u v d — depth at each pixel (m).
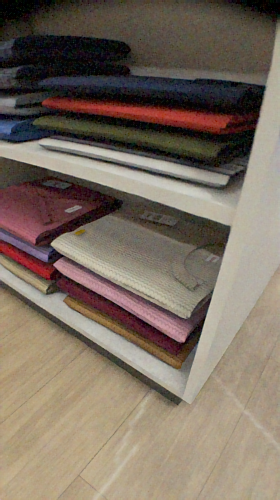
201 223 0.632
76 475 0.467
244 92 0.239
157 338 0.479
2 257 0.712
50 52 0.375
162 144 0.289
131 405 0.574
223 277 0.300
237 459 0.499
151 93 0.270
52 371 0.626
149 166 0.310
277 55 0.166
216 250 0.509
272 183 0.249
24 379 0.606
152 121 0.288
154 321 0.449
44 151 0.388
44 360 0.647
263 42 0.372
